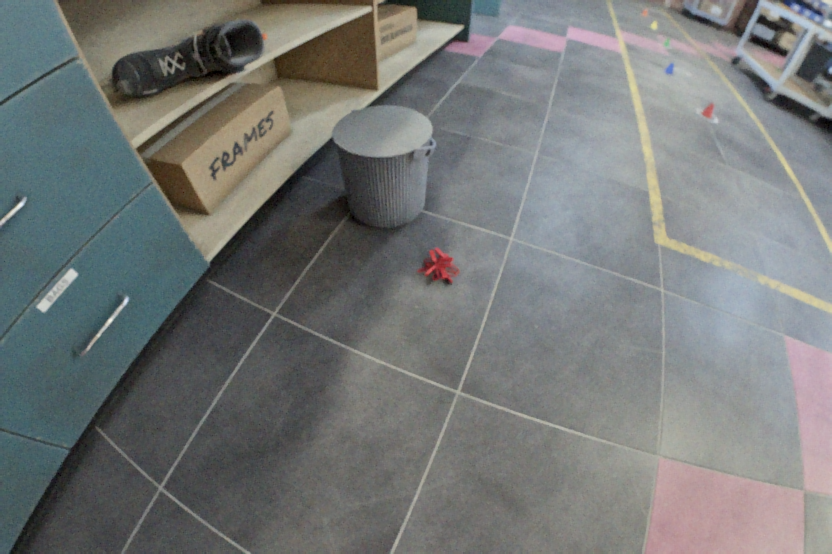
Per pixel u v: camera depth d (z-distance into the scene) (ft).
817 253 3.367
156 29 2.760
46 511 1.529
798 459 1.860
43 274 1.319
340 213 3.479
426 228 3.373
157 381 2.302
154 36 2.778
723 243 3.392
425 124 2.939
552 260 3.163
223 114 2.901
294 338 2.617
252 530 1.739
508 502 1.918
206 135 2.672
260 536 1.722
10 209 1.030
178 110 1.930
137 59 1.815
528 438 2.181
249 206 2.985
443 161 4.060
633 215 3.603
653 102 5.701
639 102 5.607
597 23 9.642
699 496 1.825
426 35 6.144
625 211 3.638
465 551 1.731
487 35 7.486
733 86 7.323
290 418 2.228
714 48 10.264
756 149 5.018
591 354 2.573
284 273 3.001
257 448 2.078
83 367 1.654
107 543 1.511
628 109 5.356
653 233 3.438
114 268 1.759
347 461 2.070
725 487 1.834
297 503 1.877
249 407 2.253
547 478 2.006
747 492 1.781
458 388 2.415
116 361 1.904
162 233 2.057
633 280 3.034
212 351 2.502
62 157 1.266
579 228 3.438
